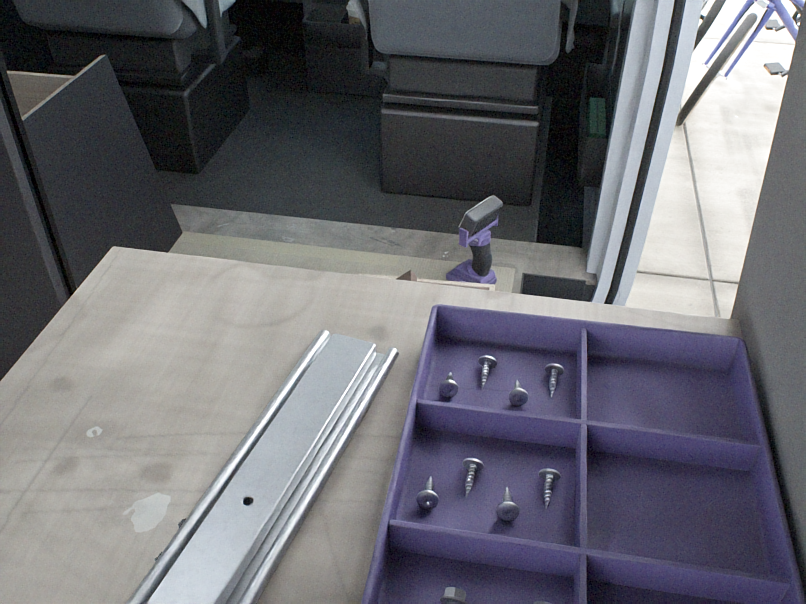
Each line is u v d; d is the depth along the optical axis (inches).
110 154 73.64
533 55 77.59
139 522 13.90
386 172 90.33
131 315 18.32
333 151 100.20
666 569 12.27
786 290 14.48
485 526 13.63
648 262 123.00
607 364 16.76
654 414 15.64
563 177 111.89
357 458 15.01
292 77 118.16
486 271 74.45
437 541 12.87
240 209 89.65
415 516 13.80
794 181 14.43
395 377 16.71
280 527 13.76
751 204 136.05
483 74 82.23
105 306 18.58
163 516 14.00
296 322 18.11
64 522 13.90
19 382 16.62
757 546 13.29
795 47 14.94
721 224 131.24
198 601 12.19
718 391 16.13
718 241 127.39
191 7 84.34
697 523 13.66
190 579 12.49
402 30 78.20
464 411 14.86
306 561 13.29
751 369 15.45
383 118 86.24
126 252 20.29
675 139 154.65
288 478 14.04
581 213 104.58
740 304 18.11
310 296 18.85
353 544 13.54
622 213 73.10
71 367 16.98
